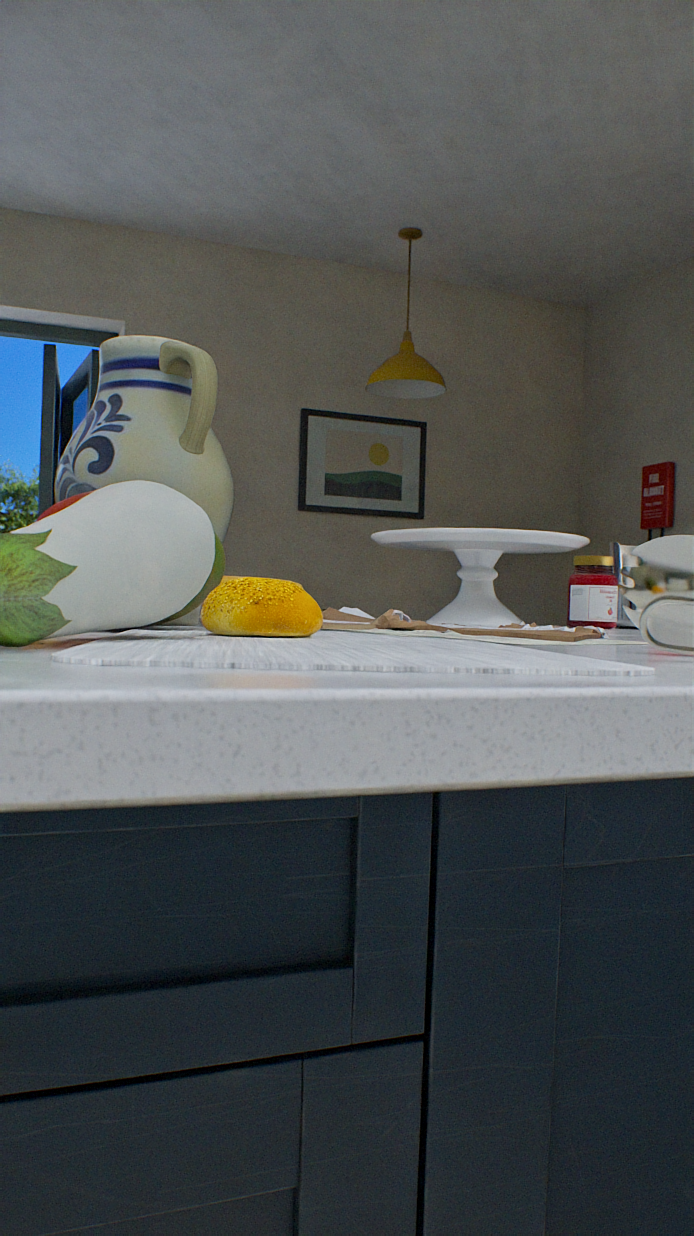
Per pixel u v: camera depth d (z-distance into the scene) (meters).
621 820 0.456
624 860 0.458
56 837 0.365
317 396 4.083
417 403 4.263
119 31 2.424
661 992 0.479
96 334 3.907
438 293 4.285
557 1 2.245
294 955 0.403
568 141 2.947
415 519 4.277
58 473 0.729
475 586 1.151
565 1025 0.458
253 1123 0.390
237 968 0.394
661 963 0.479
